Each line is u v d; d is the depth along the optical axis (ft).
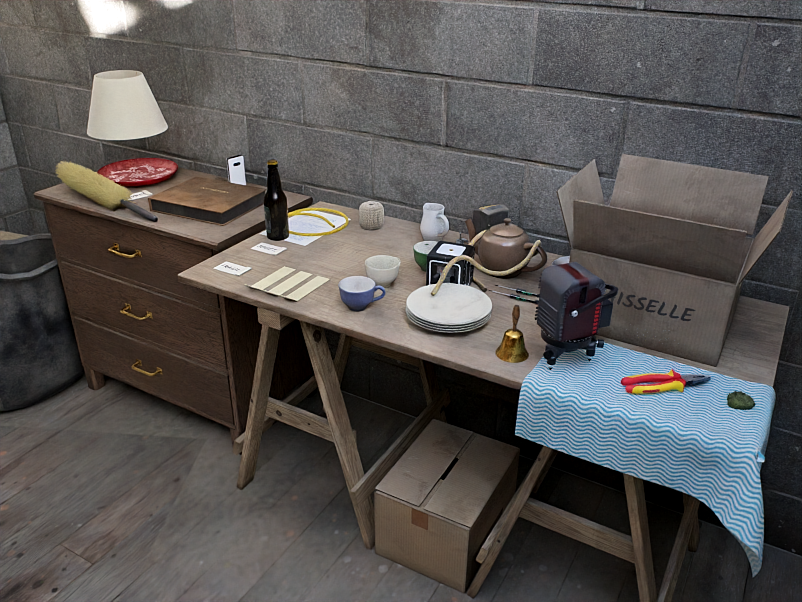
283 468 7.676
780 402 6.165
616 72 5.743
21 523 6.957
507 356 4.983
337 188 7.655
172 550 6.676
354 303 5.499
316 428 6.673
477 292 5.645
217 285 5.973
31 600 6.181
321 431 6.654
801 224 5.513
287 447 7.978
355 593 6.267
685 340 4.976
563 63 5.925
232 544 6.742
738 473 4.166
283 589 6.303
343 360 8.156
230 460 7.782
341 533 6.878
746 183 5.334
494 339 5.248
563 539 6.833
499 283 6.048
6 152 10.258
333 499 7.296
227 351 7.229
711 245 4.518
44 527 6.912
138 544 6.737
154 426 8.287
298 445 8.006
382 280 5.853
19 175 10.512
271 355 6.445
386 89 6.865
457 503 6.154
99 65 8.735
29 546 6.704
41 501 7.218
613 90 5.812
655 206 5.648
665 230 4.608
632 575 6.466
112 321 8.051
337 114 7.268
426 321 5.304
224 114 8.035
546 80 6.054
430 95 6.657
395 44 6.621
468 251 5.797
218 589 6.295
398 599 6.216
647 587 5.201
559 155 6.262
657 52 5.531
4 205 10.425
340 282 5.598
